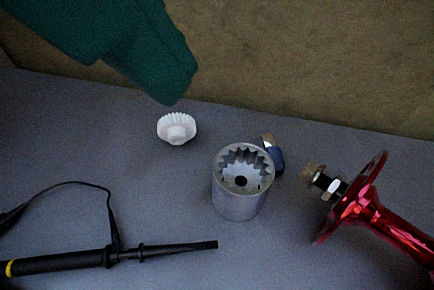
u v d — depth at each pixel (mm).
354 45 215
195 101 275
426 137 279
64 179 227
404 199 224
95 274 189
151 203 218
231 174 200
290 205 219
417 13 188
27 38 283
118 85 313
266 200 221
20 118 260
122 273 190
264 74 257
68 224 207
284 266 195
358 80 240
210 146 247
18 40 288
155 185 226
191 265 194
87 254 184
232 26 224
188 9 220
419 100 244
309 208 218
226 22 222
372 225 169
